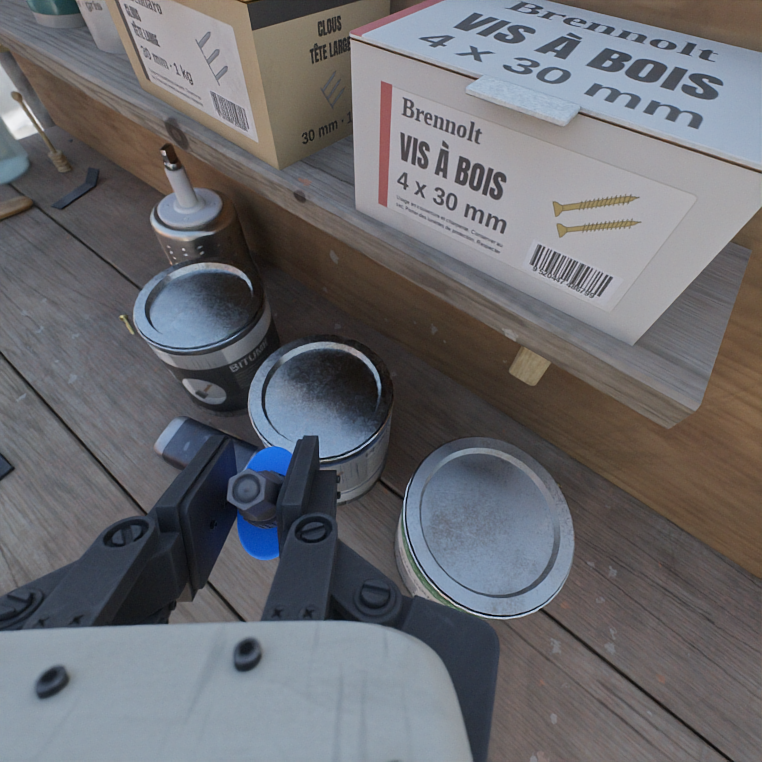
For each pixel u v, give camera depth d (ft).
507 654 0.982
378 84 0.466
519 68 0.401
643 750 0.893
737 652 1.006
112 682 0.178
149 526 0.309
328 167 0.699
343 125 0.740
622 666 0.978
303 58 0.604
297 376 0.981
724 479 0.951
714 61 0.438
